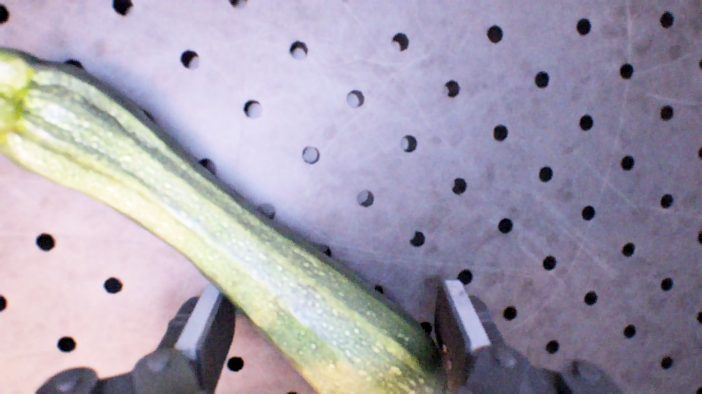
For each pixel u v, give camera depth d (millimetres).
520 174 177
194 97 153
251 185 160
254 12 153
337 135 163
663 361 206
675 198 191
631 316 195
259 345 168
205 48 152
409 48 164
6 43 142
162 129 153
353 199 167
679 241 194
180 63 151
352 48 160
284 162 161
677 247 194
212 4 151
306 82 159
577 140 180
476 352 125
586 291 189
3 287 151
